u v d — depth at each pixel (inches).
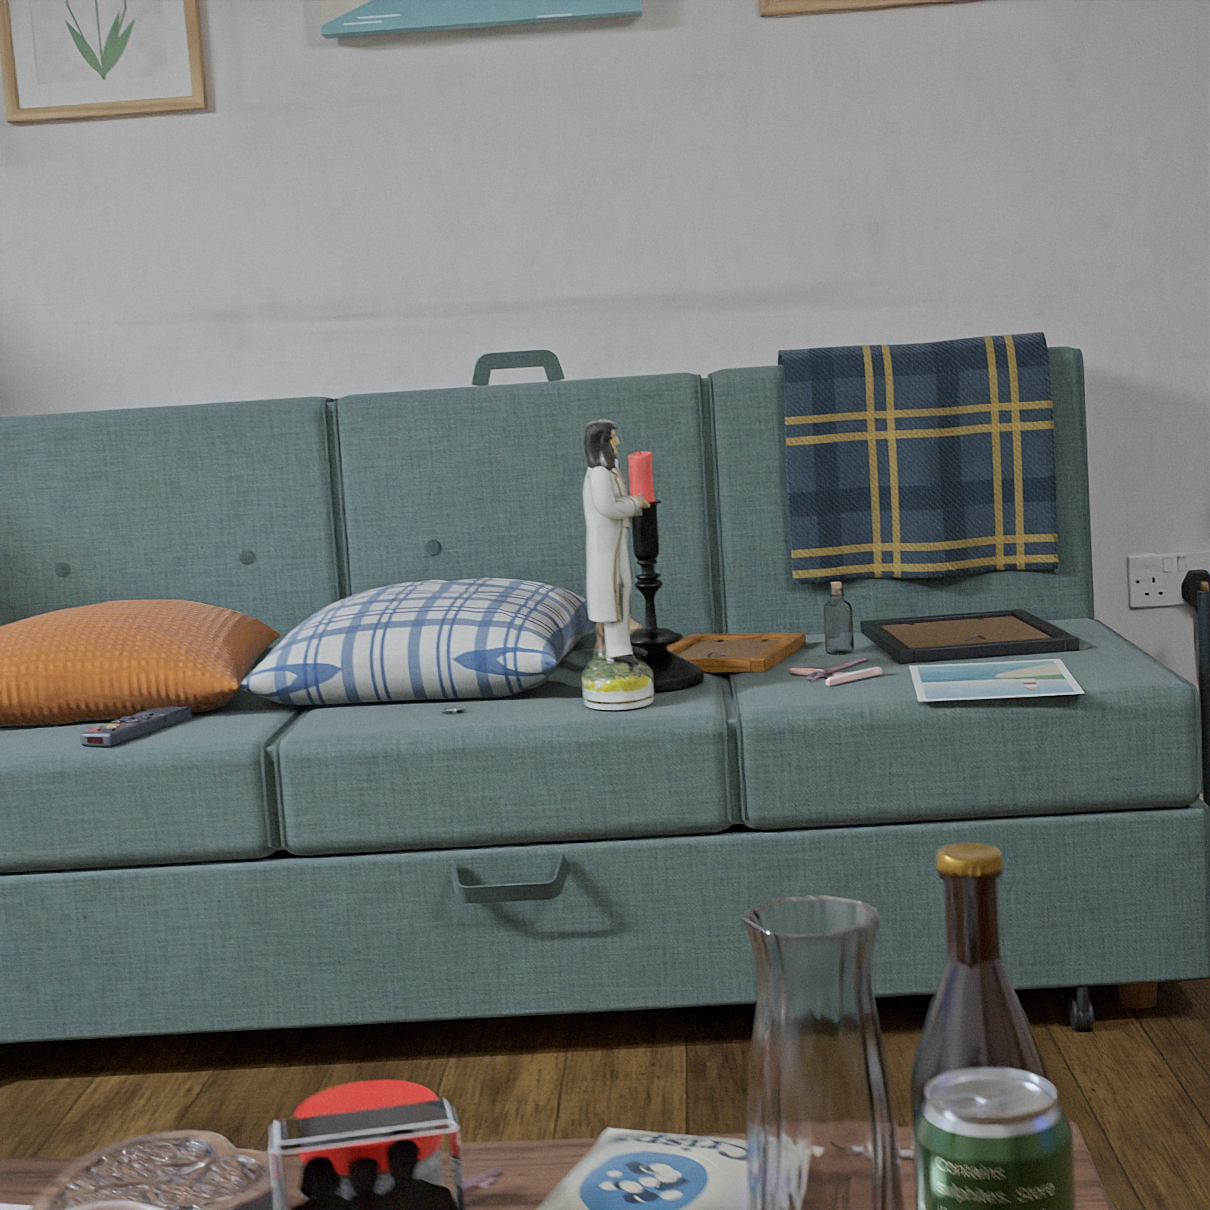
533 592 109.69
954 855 38.48
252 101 124.73
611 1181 42.53
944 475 117.07
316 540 119.83
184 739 98.21
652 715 96.65
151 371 127.20
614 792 96.27
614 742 95.94
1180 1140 84.45
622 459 118.72
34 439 119.85
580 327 125.91
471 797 96.54
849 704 96.04
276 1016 98.51
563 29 123.50
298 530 119.81
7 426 119.96
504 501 119.22
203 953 98.21
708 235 124.87
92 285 126.60
